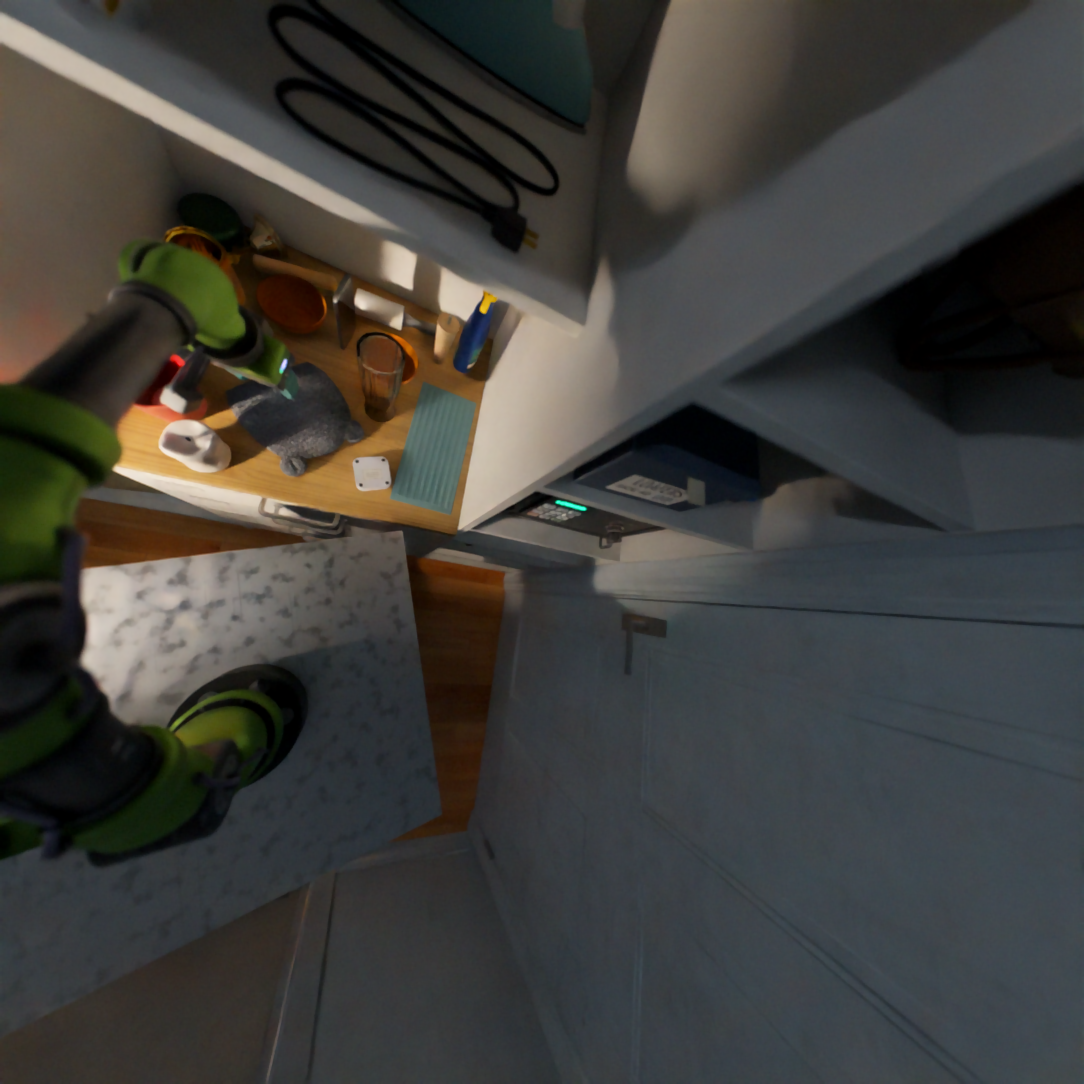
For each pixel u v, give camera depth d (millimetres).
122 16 222
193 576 535
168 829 291
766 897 494
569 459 327
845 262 135
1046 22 99
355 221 287
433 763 633
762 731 541
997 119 104
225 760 355
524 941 956
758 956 482
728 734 587
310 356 702
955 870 352
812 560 528
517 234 318
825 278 141
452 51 342
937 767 377
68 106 432
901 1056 356
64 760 192
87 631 186
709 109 242
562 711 1051
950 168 112
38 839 376
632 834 718
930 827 373
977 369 336
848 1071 386
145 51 228
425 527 742
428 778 625
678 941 588
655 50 351
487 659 1639
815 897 444
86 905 435
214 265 287
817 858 450
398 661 638
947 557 391
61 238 458
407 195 296
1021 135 99
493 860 1224
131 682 486
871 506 451
